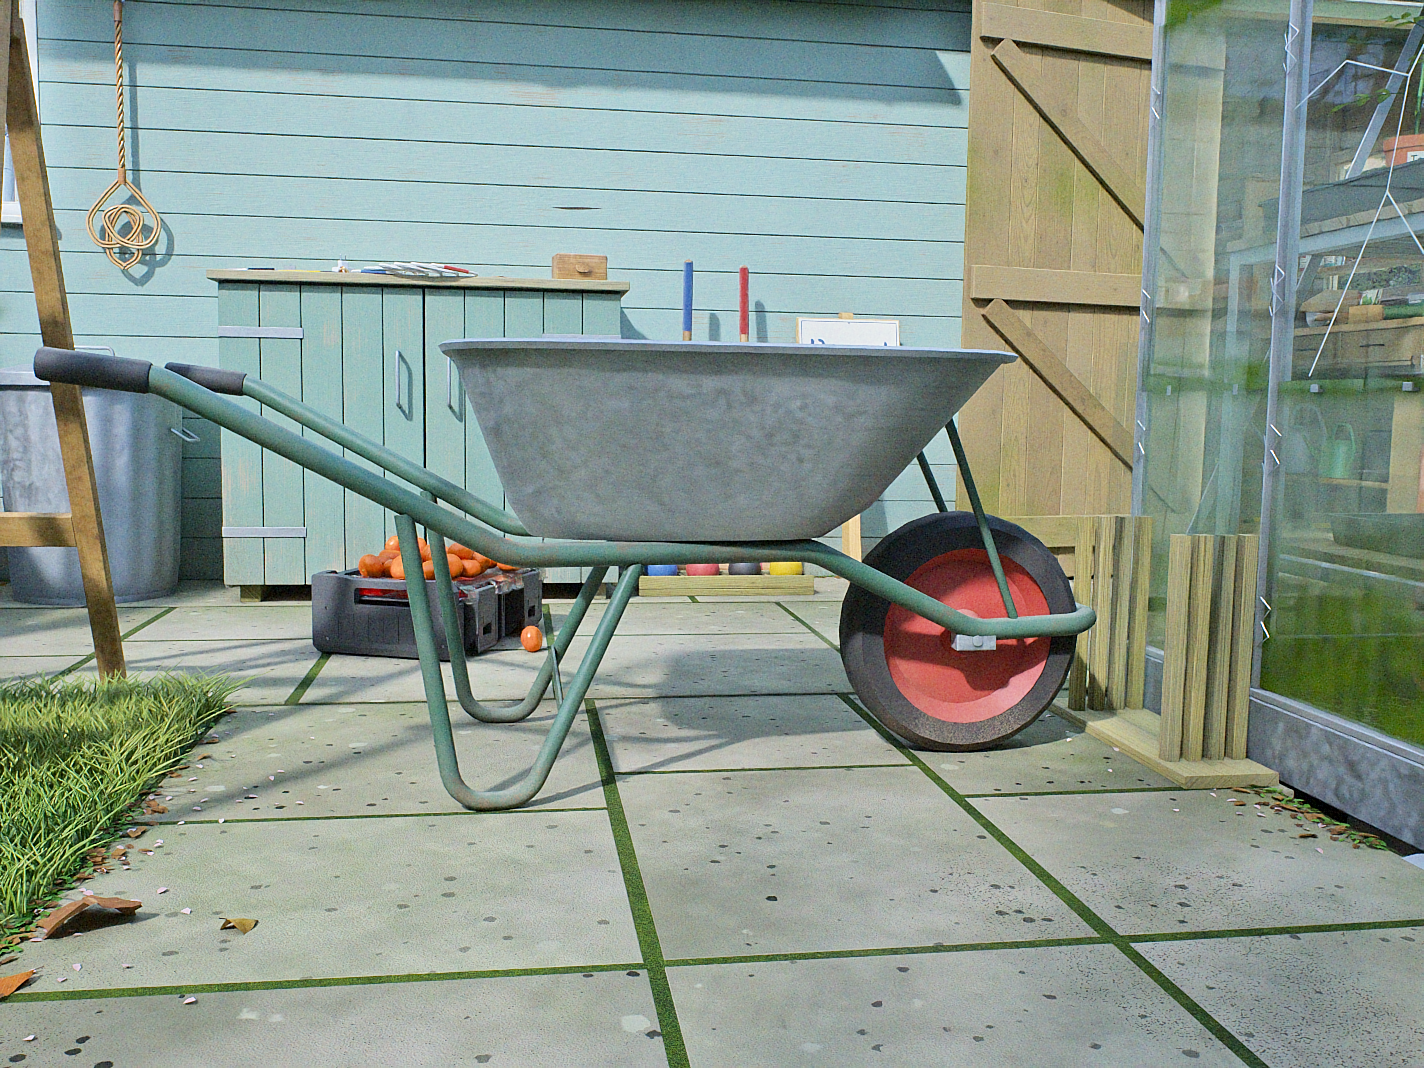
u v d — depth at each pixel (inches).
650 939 47.21
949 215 147.61
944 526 71.53
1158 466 151.28
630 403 59.50
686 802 63.52
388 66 136.39
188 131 134.15
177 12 132.61
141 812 60.29
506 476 63.27
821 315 146.48
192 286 135.61
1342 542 79.53
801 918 49.27
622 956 45.63
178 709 71.82
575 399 59.21
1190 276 150.18
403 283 121.03
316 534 123.05
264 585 126.15
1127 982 44.13
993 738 73.12
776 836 58.68
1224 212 275.92
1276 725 69.20
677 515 62.81
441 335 122.94
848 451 62.60
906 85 145.29
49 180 132.37
